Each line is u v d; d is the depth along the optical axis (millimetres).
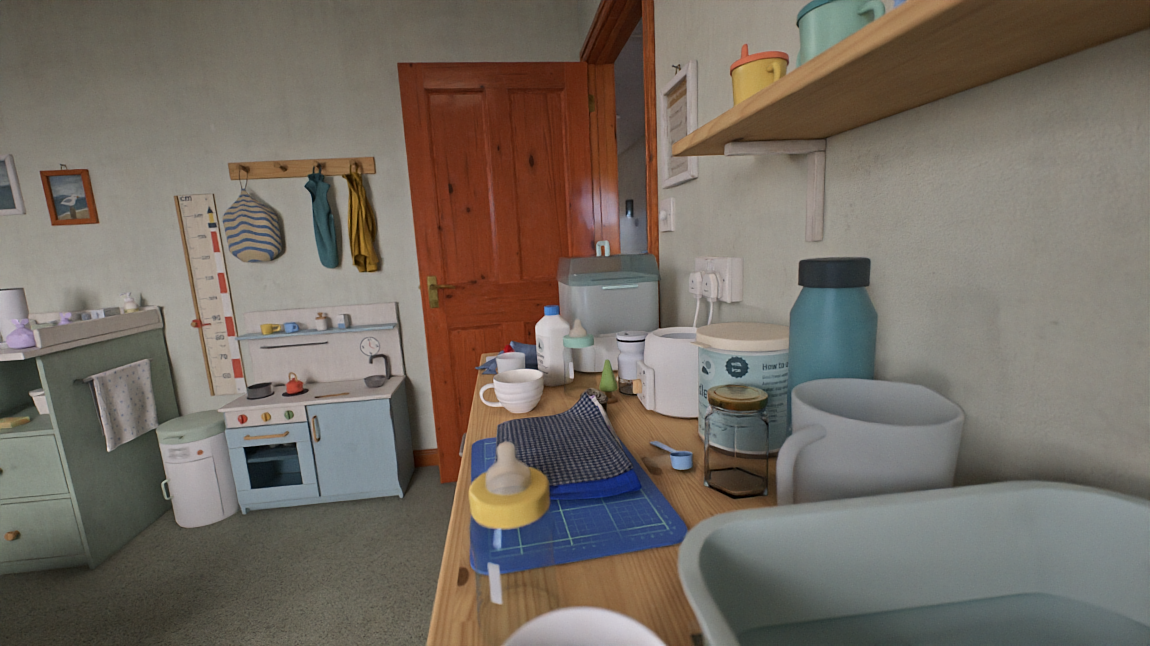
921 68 359
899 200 511
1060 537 295
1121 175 325
